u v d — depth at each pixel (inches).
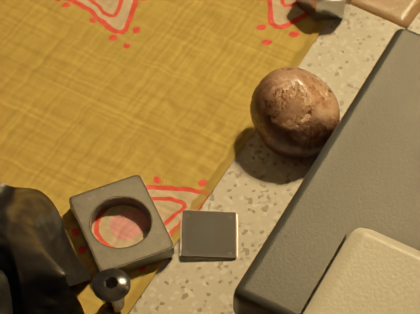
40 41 26.57
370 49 26.61
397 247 16.42
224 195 24.09
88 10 27.17
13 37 26.62
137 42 26.58
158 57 26.31
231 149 24.75
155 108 25.41
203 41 26.62
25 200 22.73
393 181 22.71
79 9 27.19
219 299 22.60
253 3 27.37
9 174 24.28
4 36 26.62
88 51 26.40
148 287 22.74
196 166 24.47
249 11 27.21
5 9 27.10
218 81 25.89
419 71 24.45
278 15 27.14
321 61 26.36
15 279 22.09
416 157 23.07
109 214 23.68
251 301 21.13
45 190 24.04
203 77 25.96
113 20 26.99
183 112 25.35
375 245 16.42
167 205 23.84
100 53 26.36
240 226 23.63
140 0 27.38
